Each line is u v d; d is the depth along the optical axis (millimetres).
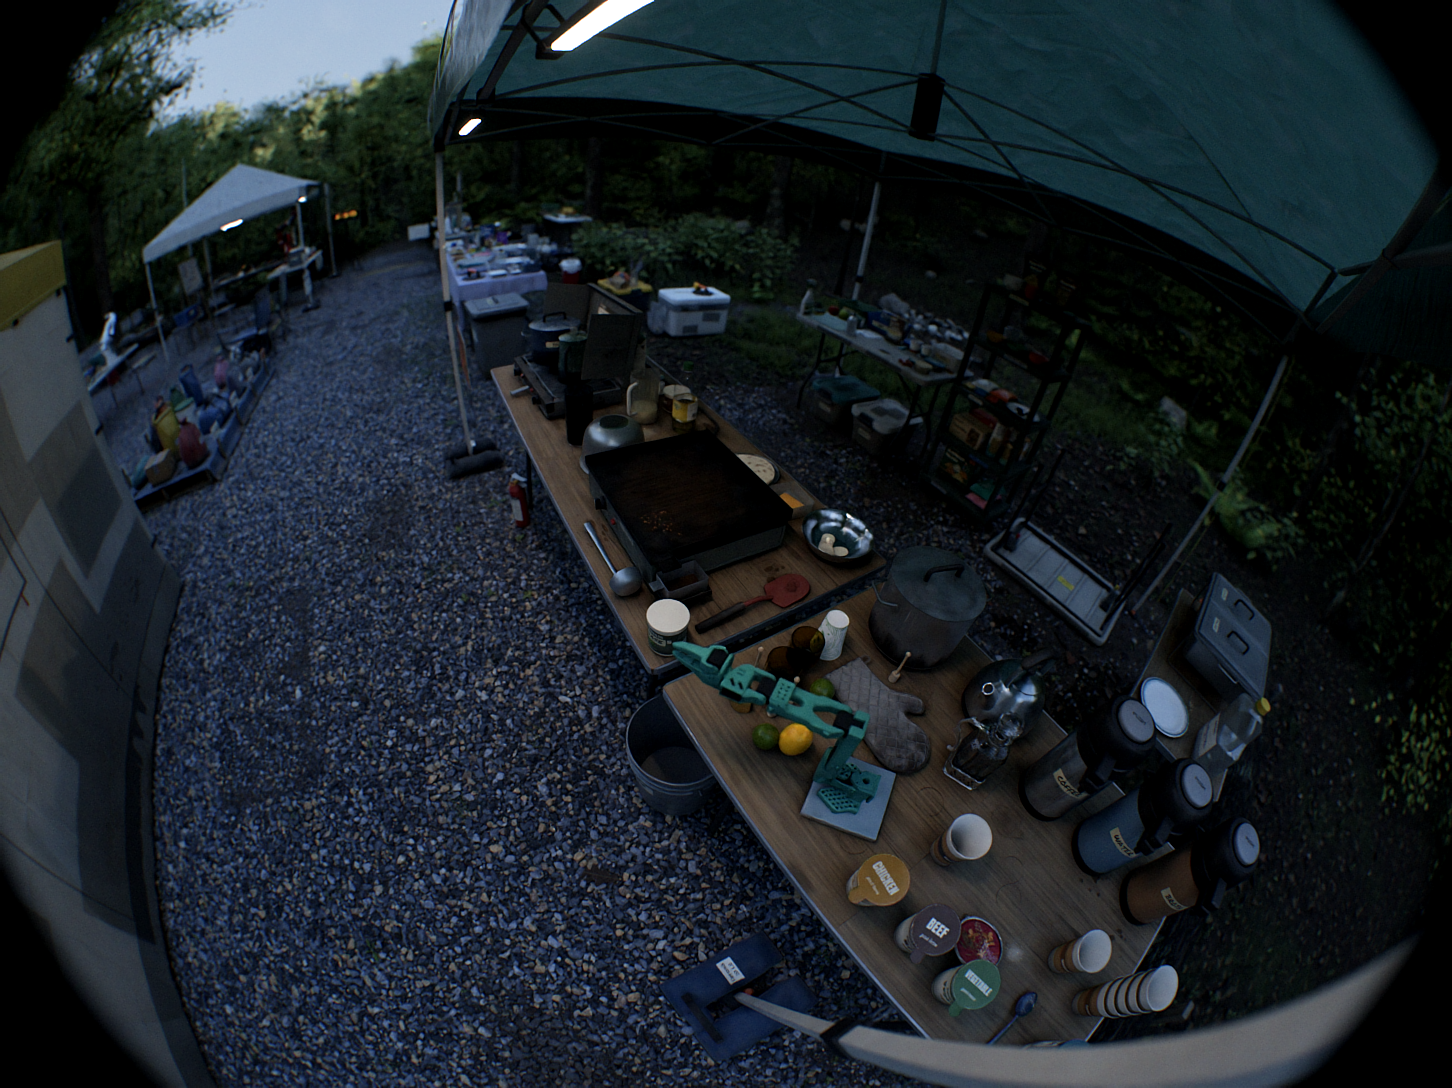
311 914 866
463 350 2591
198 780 1006
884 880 655
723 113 2129
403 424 3089
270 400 3281
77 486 768
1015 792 877
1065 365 6389
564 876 1236
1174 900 501
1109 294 8391
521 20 383
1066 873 714
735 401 3779
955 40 1361
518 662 1834
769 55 1645
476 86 1466
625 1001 953
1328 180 240
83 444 811
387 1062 565
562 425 1812
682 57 1605
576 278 6213
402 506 2427
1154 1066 55
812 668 1111
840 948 1137
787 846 786
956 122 2023
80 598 719
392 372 3759
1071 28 879
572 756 1565
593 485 1425
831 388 3552
